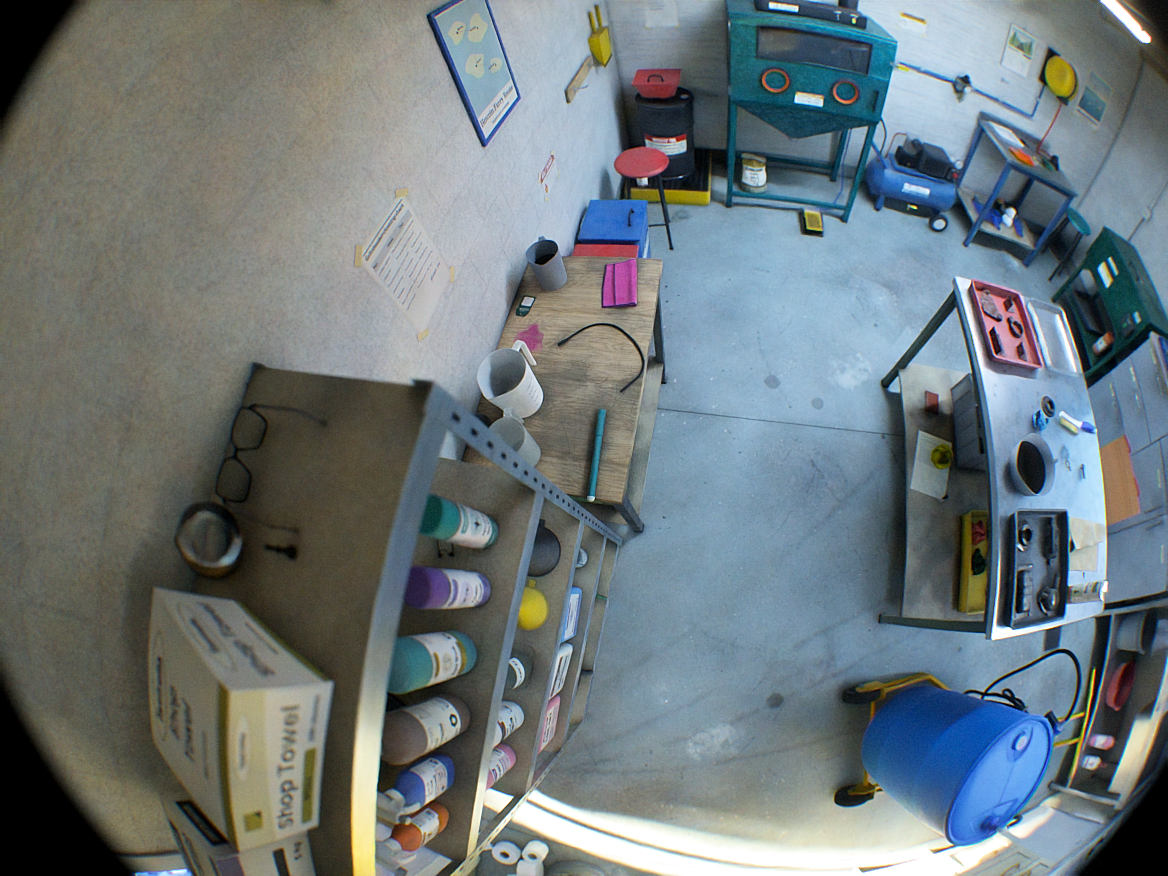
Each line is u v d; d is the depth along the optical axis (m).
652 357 1.999
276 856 0.145
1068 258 1.795
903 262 2.253
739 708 1.470
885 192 2.270
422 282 0.932
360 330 0.756
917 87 1.702
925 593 1.325
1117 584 0.885
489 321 1.289
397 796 0.396
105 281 0.225
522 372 1.236
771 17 1.333
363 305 0.753
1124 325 1.072
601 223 1.944
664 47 2.066
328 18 0.416
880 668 1.400
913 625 1.196
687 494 1.924
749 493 1.875
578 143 1.822
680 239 2.574
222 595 0.363
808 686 1.450
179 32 0.165
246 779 0.160
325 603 0.345
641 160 2.063
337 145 0.577
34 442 0.125
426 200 0.882
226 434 0.467
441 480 0.798
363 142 0.637
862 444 1.860
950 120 1.790
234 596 0.360
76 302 0.183
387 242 0.785
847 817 1.065
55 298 0.145
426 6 0.633
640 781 1.379
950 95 1.617
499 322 1.356
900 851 0.827
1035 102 1.208
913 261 2.245
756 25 1.391
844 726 1.318
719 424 2.037
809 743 1.321
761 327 2.219
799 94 1.693
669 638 1.665
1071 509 0.758
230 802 0.129
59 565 0.138
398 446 0.406
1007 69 1.155
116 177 0.191
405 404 0.426
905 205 2.461
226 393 0.463
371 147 0.663
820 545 1.711
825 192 2.600
